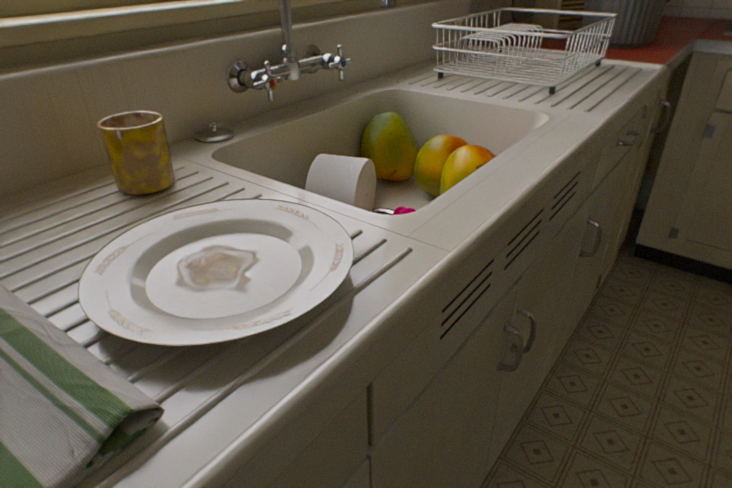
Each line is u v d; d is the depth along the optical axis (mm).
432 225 598
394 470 653
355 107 1100
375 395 541
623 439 1392
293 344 422
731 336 1747
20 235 591
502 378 992
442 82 1216
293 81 1049
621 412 1472
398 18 1273
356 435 528
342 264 483
